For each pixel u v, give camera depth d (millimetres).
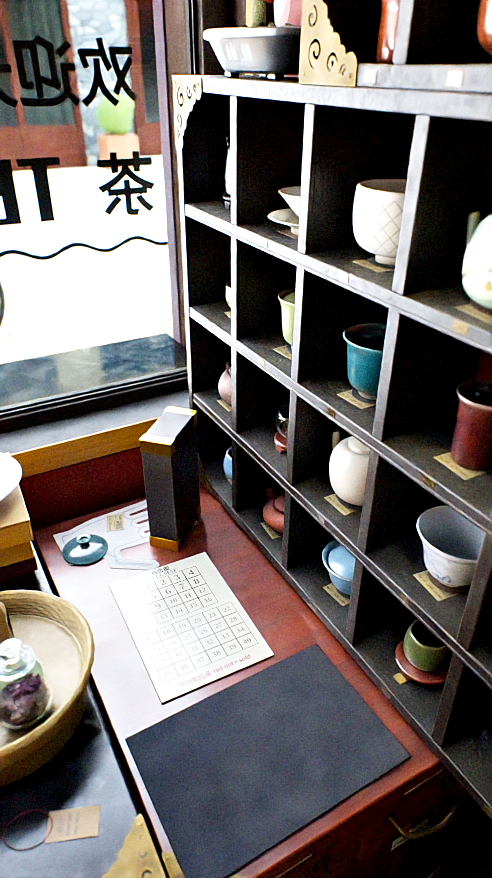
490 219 461
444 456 577
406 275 513
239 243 752
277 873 580
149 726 683
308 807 612
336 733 678
